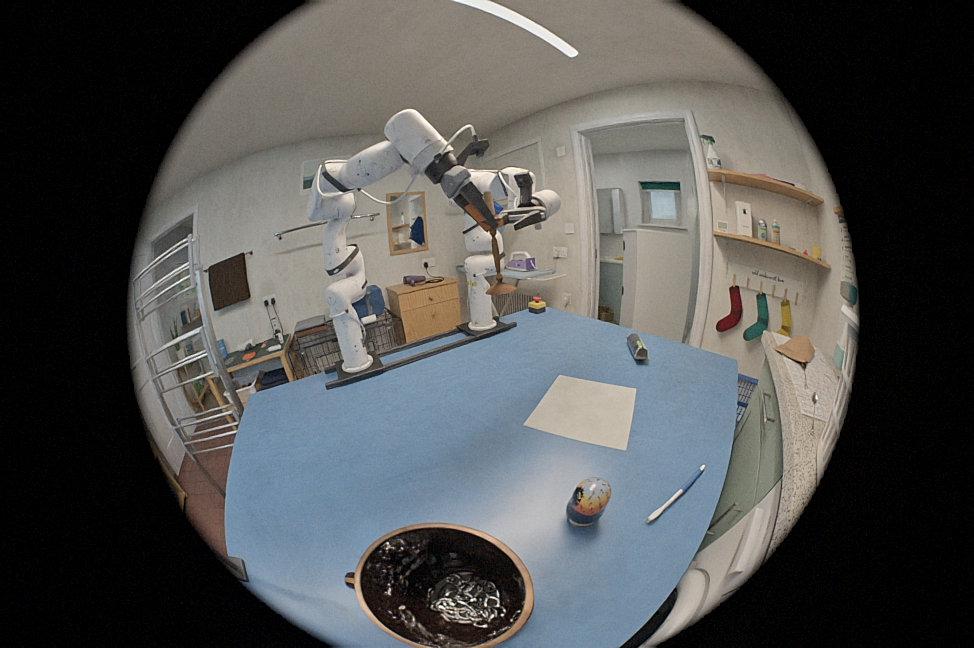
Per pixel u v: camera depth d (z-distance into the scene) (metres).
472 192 0.366
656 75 0.657
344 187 0.502
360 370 0.757
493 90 1.240
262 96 0.382
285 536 0.163
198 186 0.532
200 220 0.697
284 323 1.563
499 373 0.772
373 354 0.883
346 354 0.740
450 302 2.184
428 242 2.319
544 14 0.385
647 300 1.801
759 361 0.779
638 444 0.413
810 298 0.375
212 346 0.432
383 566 0.127
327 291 0.665
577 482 0.360
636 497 0.290
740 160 0.577
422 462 0.433
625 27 0.323
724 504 0.271
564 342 0.953
